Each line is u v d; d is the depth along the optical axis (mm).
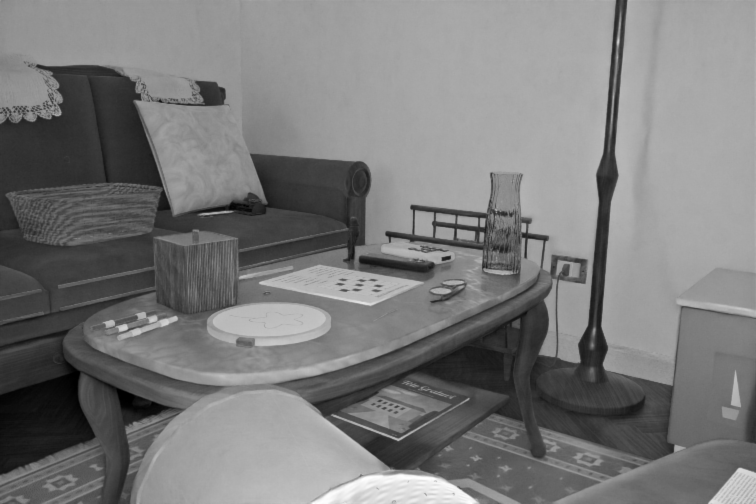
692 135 1959
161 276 1164
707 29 1897
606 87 2078
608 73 2068
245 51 2926
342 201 2417
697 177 1968
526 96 2229
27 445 1651
